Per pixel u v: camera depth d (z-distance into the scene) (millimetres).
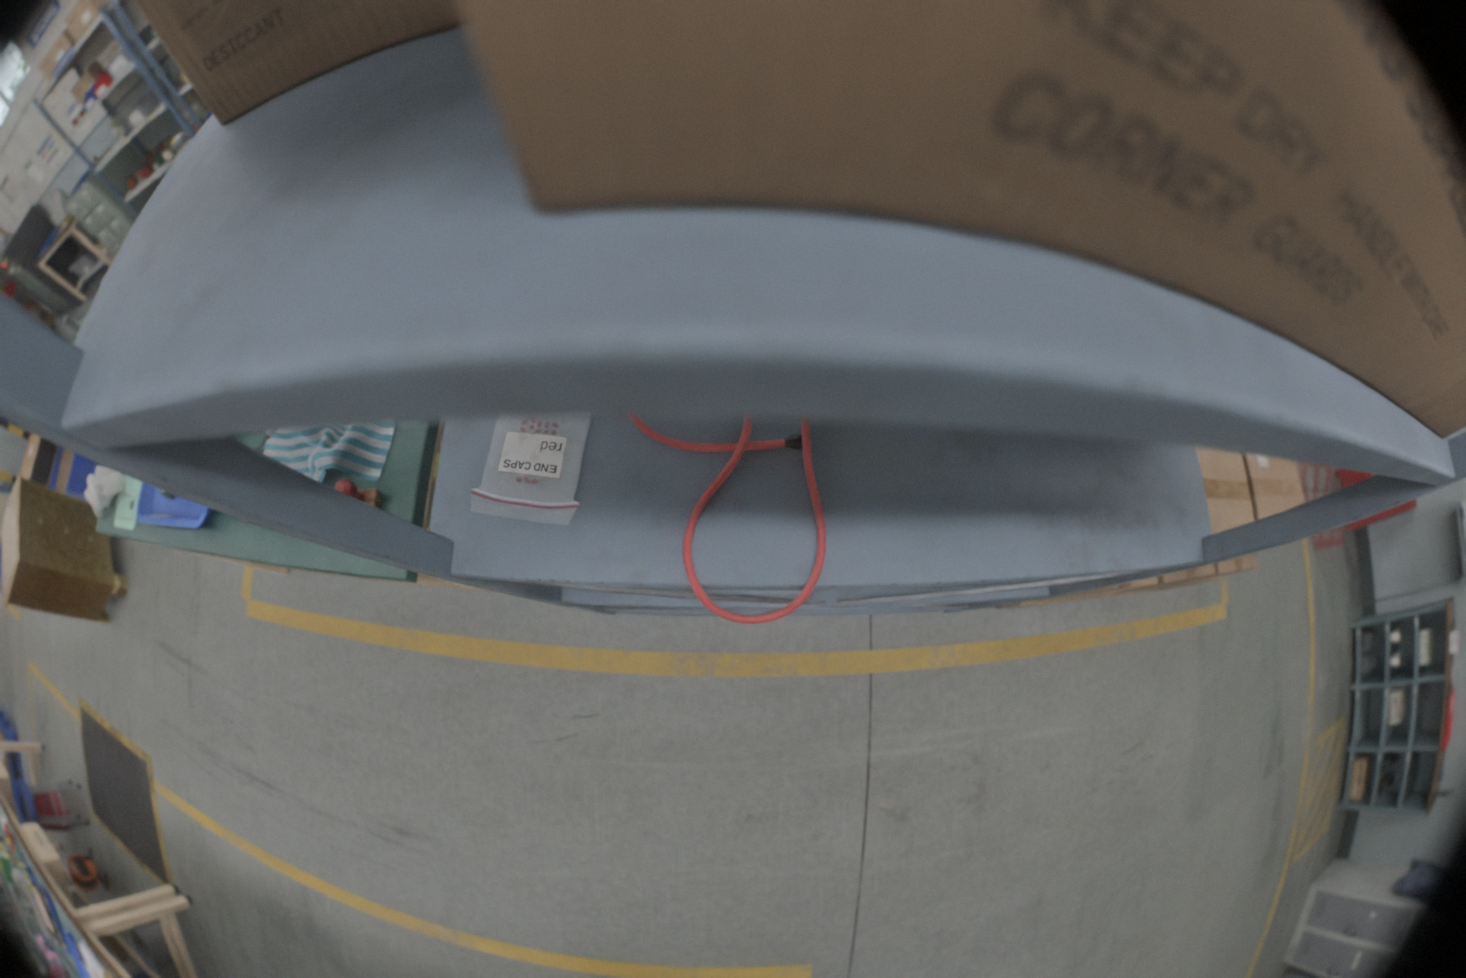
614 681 1240
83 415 75
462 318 74
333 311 76
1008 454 470
